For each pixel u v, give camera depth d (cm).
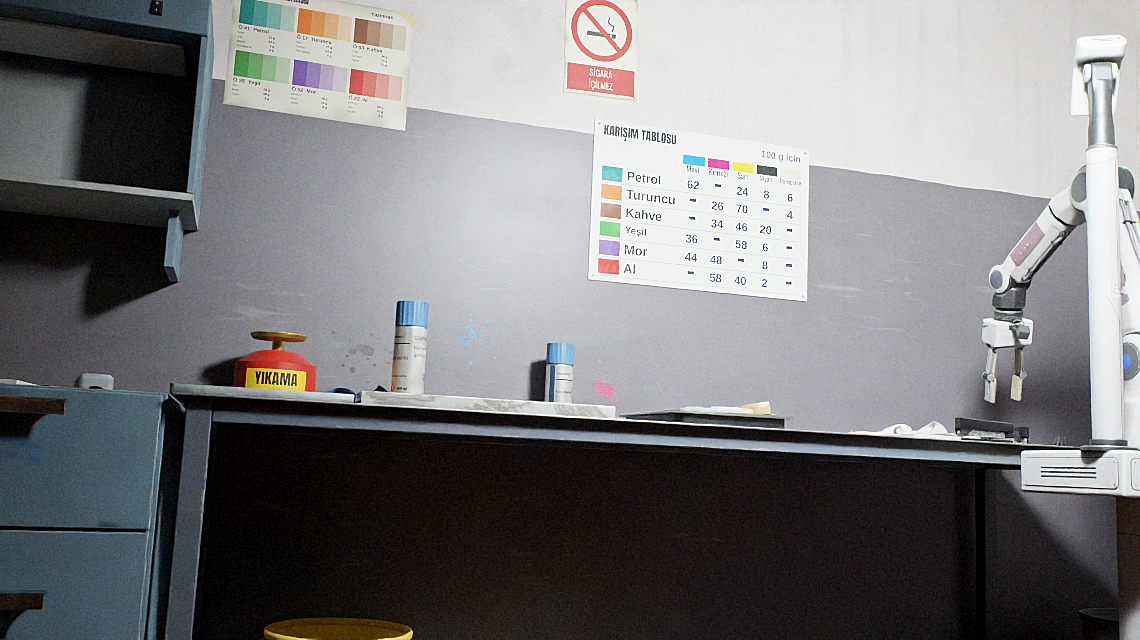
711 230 274.8
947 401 291.1
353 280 245.7
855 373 283.4
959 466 281.7
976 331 296.7
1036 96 312.8
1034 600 292.1
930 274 294.3
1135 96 324.3
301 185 244.7
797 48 289.7
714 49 281.8
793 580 270.8
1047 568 294.6
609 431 187.6
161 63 225.8
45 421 160.3
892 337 288.2
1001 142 307.0
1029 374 300.4
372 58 253.2
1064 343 305.4
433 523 244.8
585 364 260.6
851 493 278.8
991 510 283.0
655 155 272.4
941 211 297.8
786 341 278.2
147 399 164.9
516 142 261.8
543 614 250.1
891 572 279.6
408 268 250.0
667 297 269.3
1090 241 190.1
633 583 257.8
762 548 269.2
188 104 237.4
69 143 229.1
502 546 249.1
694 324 270.7
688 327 270.1
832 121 290.4
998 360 297.8
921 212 295.7
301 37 248.6
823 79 291.1
